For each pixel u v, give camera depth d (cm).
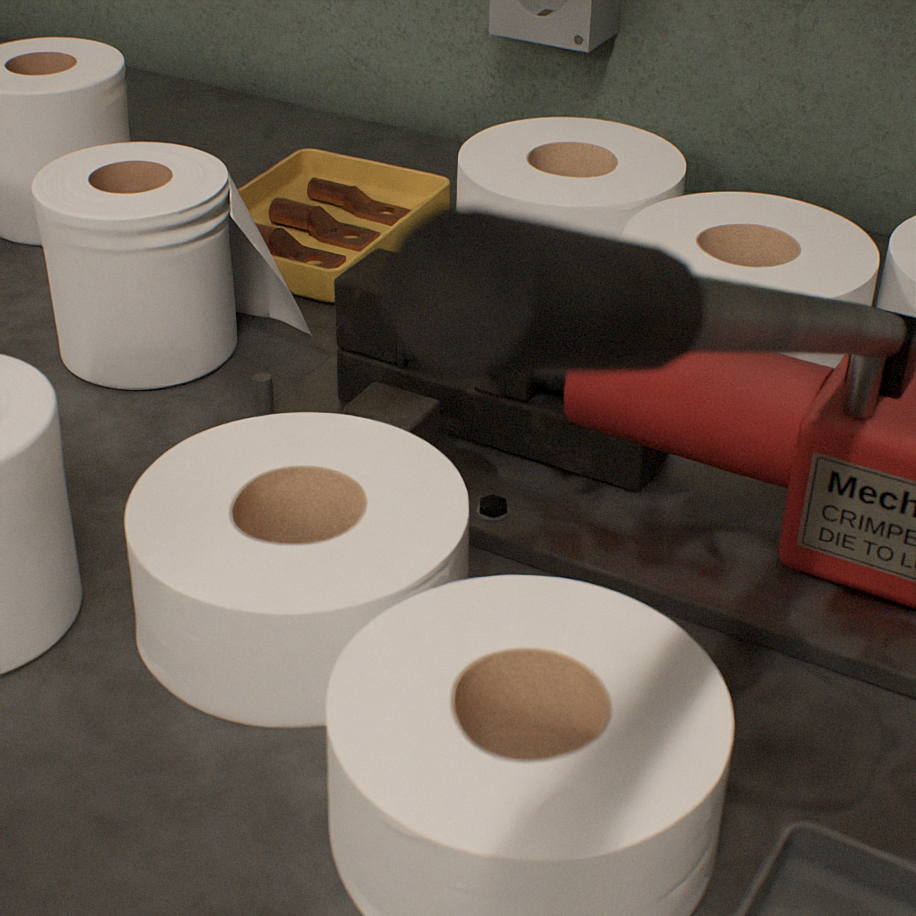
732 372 67.2
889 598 65.4
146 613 61.1
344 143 111.9
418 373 75.5
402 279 25.1
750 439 66.6
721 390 67.0
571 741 57.1
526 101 109.0
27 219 95.5
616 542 69.1
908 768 59.0
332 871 54.3
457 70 110.6
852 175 99.6
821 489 64.1
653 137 97.8
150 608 60.4
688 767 50.6
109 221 75.9
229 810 56.7
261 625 57.4
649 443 70.1
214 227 79.3
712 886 54.0
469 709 55.9
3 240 97.3
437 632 56.2
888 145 97.4
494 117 111.0
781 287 80.3
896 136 96.9
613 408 69.4
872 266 82.6
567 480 73.3
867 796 57.8
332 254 94.5
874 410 62.8
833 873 53.6
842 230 86.4
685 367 67.9
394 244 94.7
